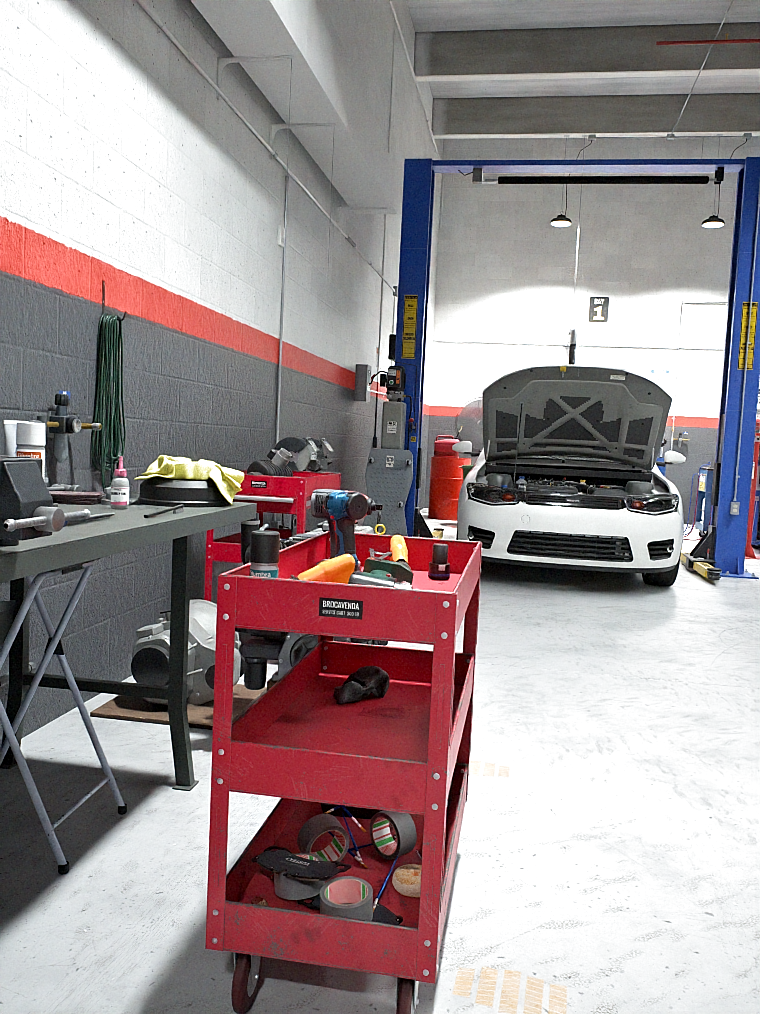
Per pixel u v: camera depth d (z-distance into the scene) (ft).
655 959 5.704
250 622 4.608
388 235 29.276
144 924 5.815
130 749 8.979
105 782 7.368
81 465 10.016
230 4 11.646
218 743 4.679
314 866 5.279
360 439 26.580
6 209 8.320
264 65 13.555
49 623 7.416
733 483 24.483
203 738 9.408
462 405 43.947
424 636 4.453
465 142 43.019
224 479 7.548
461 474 38.062
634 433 22.204
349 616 4.512
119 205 10.537
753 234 23.940
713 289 41.534
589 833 7.538
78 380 9.834
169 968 5.352
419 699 6.517
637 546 19.657
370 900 5.011
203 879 6.439
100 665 10.774
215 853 4.721
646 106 36.834
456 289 43.594
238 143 14.478
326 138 16.744
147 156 11.198
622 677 12.842
